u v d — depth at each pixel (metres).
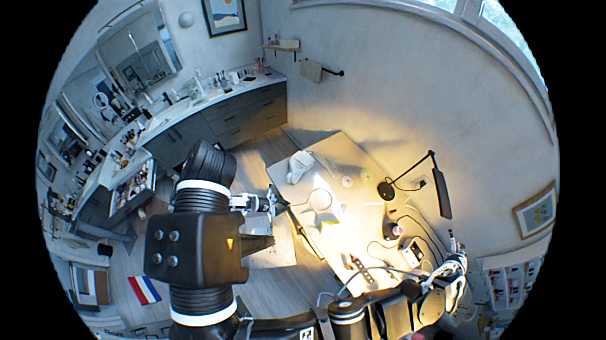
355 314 0.105
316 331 0.102
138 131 0.803
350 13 0.336
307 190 0.655
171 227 0.103
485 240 0.196
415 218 0.561
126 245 0.783
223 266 0.127
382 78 0.454
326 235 0.536
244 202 0.371
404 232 0.524
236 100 1.037
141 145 0.655
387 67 0.401
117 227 0.868
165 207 0.910
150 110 0.818
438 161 0.397
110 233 0.557
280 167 0.724
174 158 1.004
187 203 0.139
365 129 0.717
